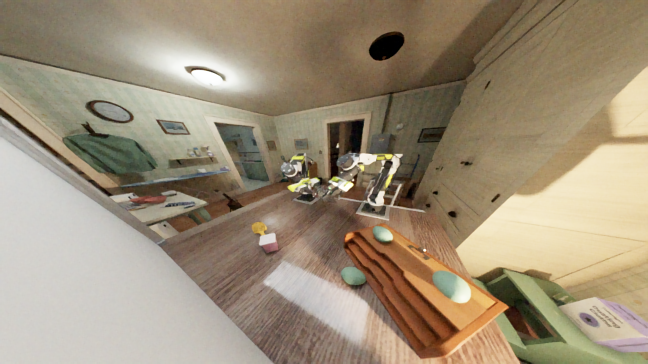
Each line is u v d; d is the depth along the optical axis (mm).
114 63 1220
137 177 1800
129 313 104
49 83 1233
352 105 2487
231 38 988
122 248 222
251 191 3327
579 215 515
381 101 2260
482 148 853
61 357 55
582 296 623
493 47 1080
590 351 443
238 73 1447
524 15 812
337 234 618
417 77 1663
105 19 817
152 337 99
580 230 537
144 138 1771
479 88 1129
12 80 1117
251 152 4643
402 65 1398
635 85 342
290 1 750
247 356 194
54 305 70
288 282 406
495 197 641
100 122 1487
